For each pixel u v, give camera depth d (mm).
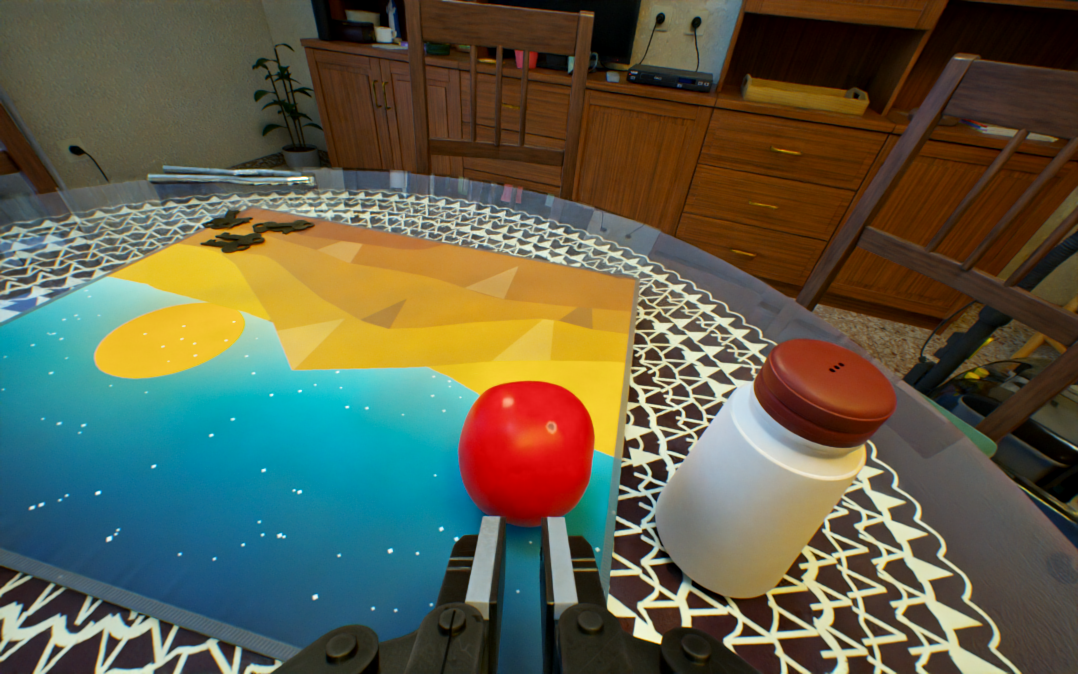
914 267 755
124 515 185
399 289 340
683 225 1819
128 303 299
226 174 495
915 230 1551
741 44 1738
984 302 680
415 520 194
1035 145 1307
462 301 334
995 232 656
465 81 1771
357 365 269
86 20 1699
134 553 174
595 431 243
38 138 1663
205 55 2127
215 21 2127
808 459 138
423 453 222
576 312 335
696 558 180
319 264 360
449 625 77
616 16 1637
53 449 207
